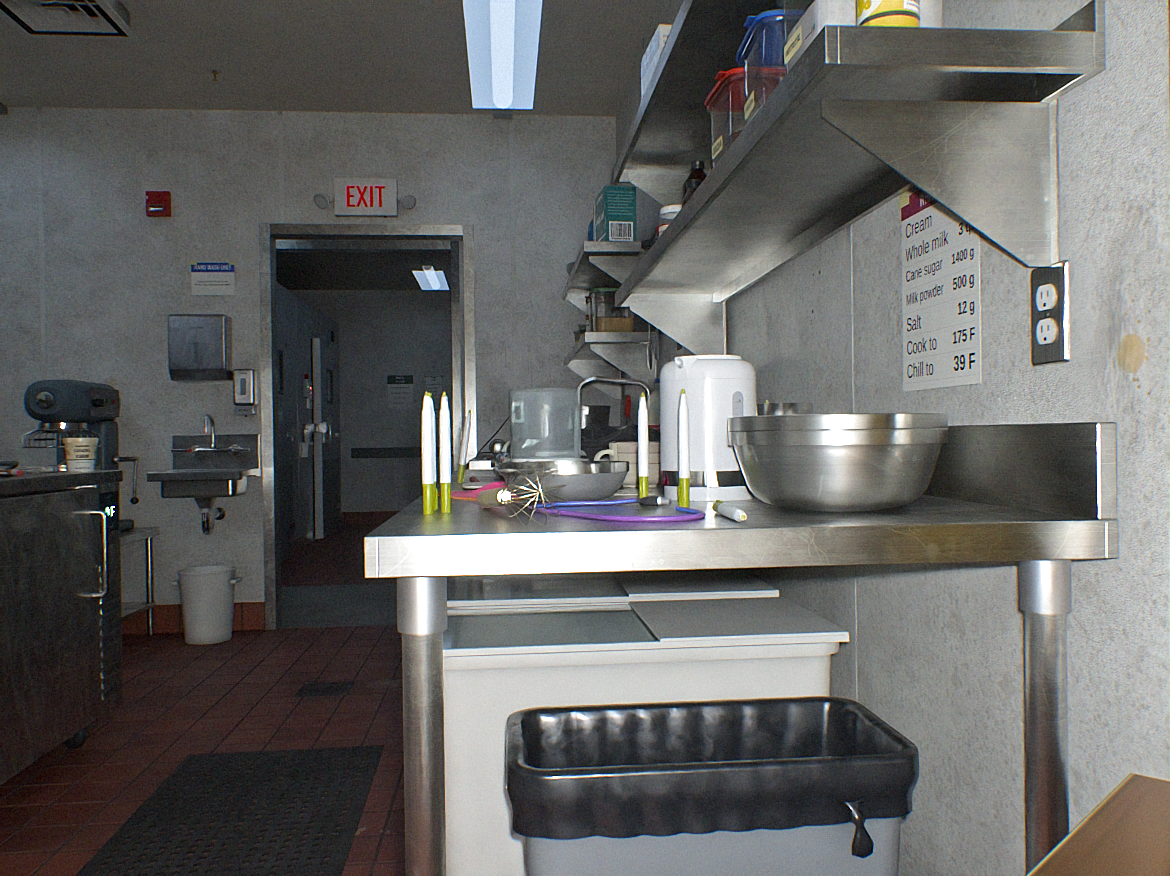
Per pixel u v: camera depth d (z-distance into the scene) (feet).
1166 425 2.994
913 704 4.887
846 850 3.718
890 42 3.147
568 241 16.892
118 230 16.209
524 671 4.721
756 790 3.611
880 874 3.736
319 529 30.992
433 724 3.081
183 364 15.872
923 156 3.491
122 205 16.213
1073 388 3.479
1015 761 3.913
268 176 16.427
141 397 16.253
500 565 2.990
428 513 3.752
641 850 3.643
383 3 12.420
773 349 7.316
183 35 13.315
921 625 4.779
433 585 3.066
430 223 16.676
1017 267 3.844
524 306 16.828
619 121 16.456
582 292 16.635
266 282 16.426
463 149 16.722
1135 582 3.152
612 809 3.568
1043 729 3.271
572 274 14.322
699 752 4.419
